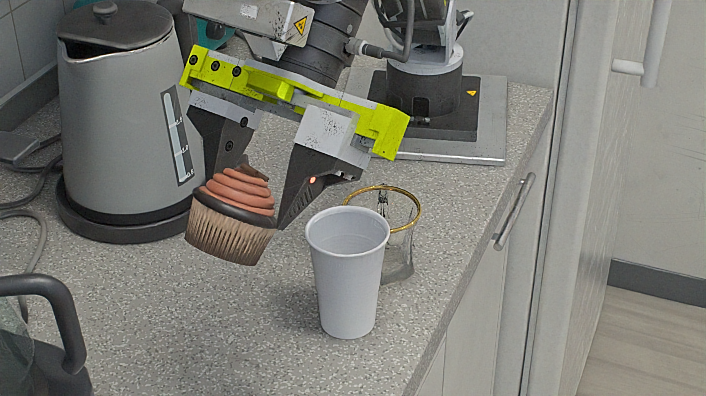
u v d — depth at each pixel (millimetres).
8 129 1299
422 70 1246
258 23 654
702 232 2313
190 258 1094
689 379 2221
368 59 1466
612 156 1719
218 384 943
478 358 1527
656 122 2213
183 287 1055
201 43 1409
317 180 716
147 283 1061
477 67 1440
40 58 1337
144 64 1035
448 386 1352
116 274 1072
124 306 1031
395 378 949
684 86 2146
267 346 984
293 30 648
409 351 978
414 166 1240
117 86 1034
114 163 1074
